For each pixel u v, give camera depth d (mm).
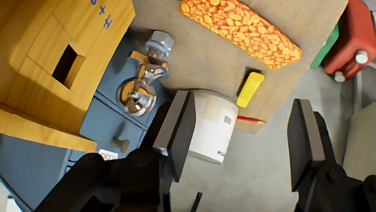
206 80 358
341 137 902
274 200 870
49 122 146
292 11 152
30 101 117
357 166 685
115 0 180
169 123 83
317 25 152
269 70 257
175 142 78
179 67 345
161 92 468
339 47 796
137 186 61
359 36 664
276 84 283
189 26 230
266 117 425
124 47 283
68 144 151
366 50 669
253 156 949
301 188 69
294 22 163
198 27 226
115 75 284
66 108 167
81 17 142
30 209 202
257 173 922
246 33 183
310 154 64
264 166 927
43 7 98
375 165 548
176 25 236
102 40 189
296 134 83
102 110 277
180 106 91
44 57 118
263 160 936
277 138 957
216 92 394
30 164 224
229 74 308
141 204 56
